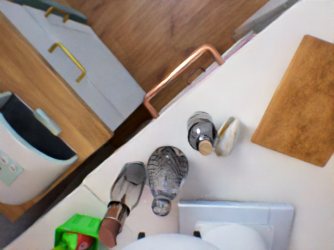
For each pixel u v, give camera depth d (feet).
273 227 1.151
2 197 1.481
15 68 1.468
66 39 2.115
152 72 3.450
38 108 1.545
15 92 1.523
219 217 1.163
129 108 2.278
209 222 1.172
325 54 0.882
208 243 0.365
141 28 3.259
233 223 1.158
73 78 1.729
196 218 1.179
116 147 3.931
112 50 3.400
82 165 3.193
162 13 3.169
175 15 3.161
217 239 1.095
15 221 2.002
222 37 3.196
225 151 0.988
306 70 0.908
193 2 3.087
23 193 1.491
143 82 3.514
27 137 1.616
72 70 1.802
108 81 2.325
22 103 1.532
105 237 0.751
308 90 0.932
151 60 3.393
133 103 2.485
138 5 3.164
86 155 1.630
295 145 1.014
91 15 3.266
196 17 3.144
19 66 1.461
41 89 1.498
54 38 1.871
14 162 1.334
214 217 1.166
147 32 3.269
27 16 1.757
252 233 1.116
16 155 1.327
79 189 1.254
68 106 1.519
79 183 2.716
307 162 1.035
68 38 2.173
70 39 2.200
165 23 3.207
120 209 0.830
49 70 1.452
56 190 2.566
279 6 1.507
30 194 1.529
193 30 3.202
